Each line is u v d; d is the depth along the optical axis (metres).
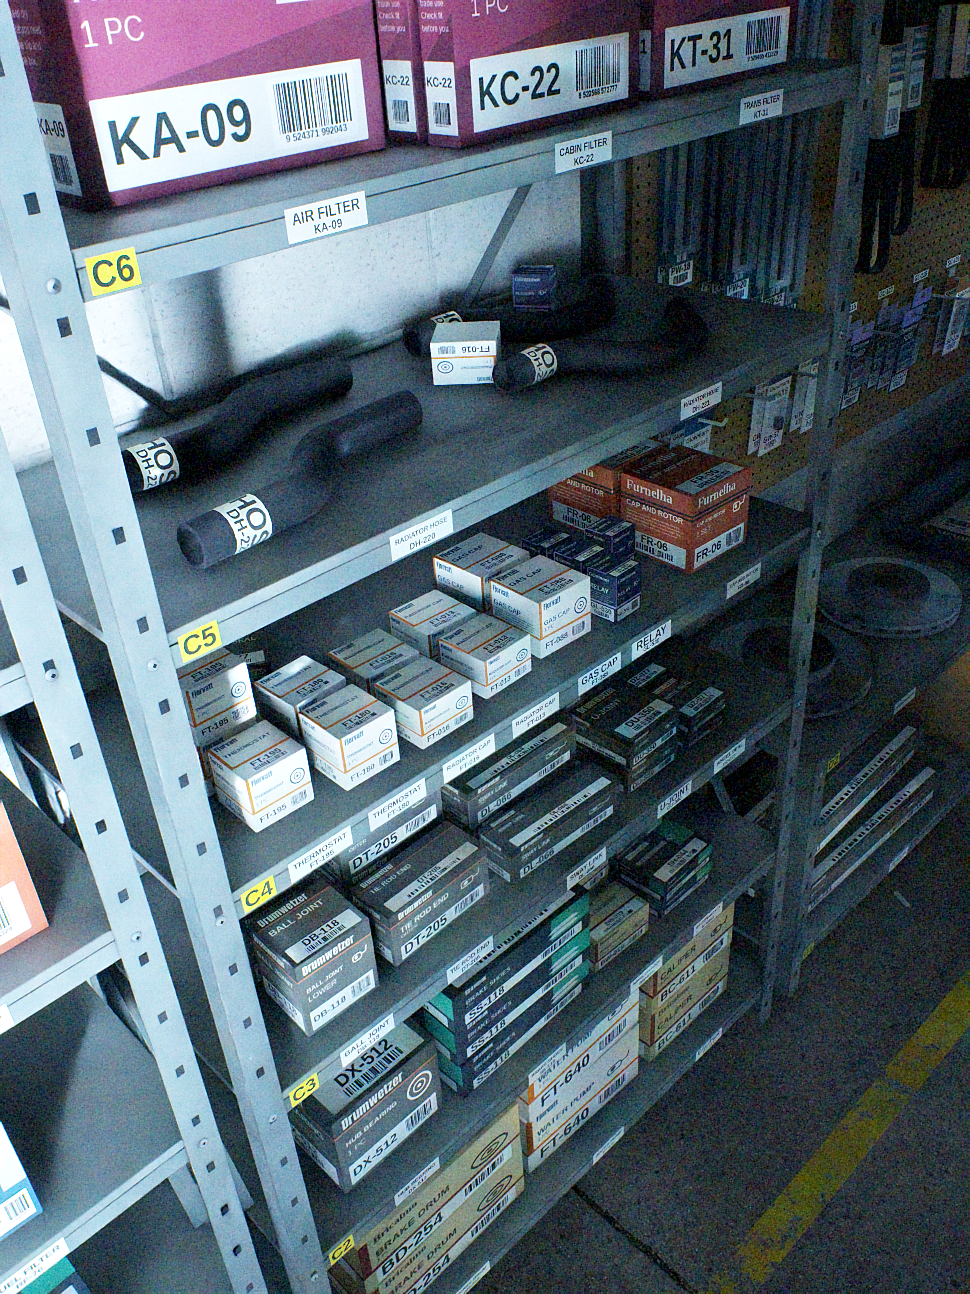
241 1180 1.416
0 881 0.911
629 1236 1.820
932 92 2.143
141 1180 1.088
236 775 1.078
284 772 1.099
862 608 2.246
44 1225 1.043
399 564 1.546
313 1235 1.324
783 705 1.712
